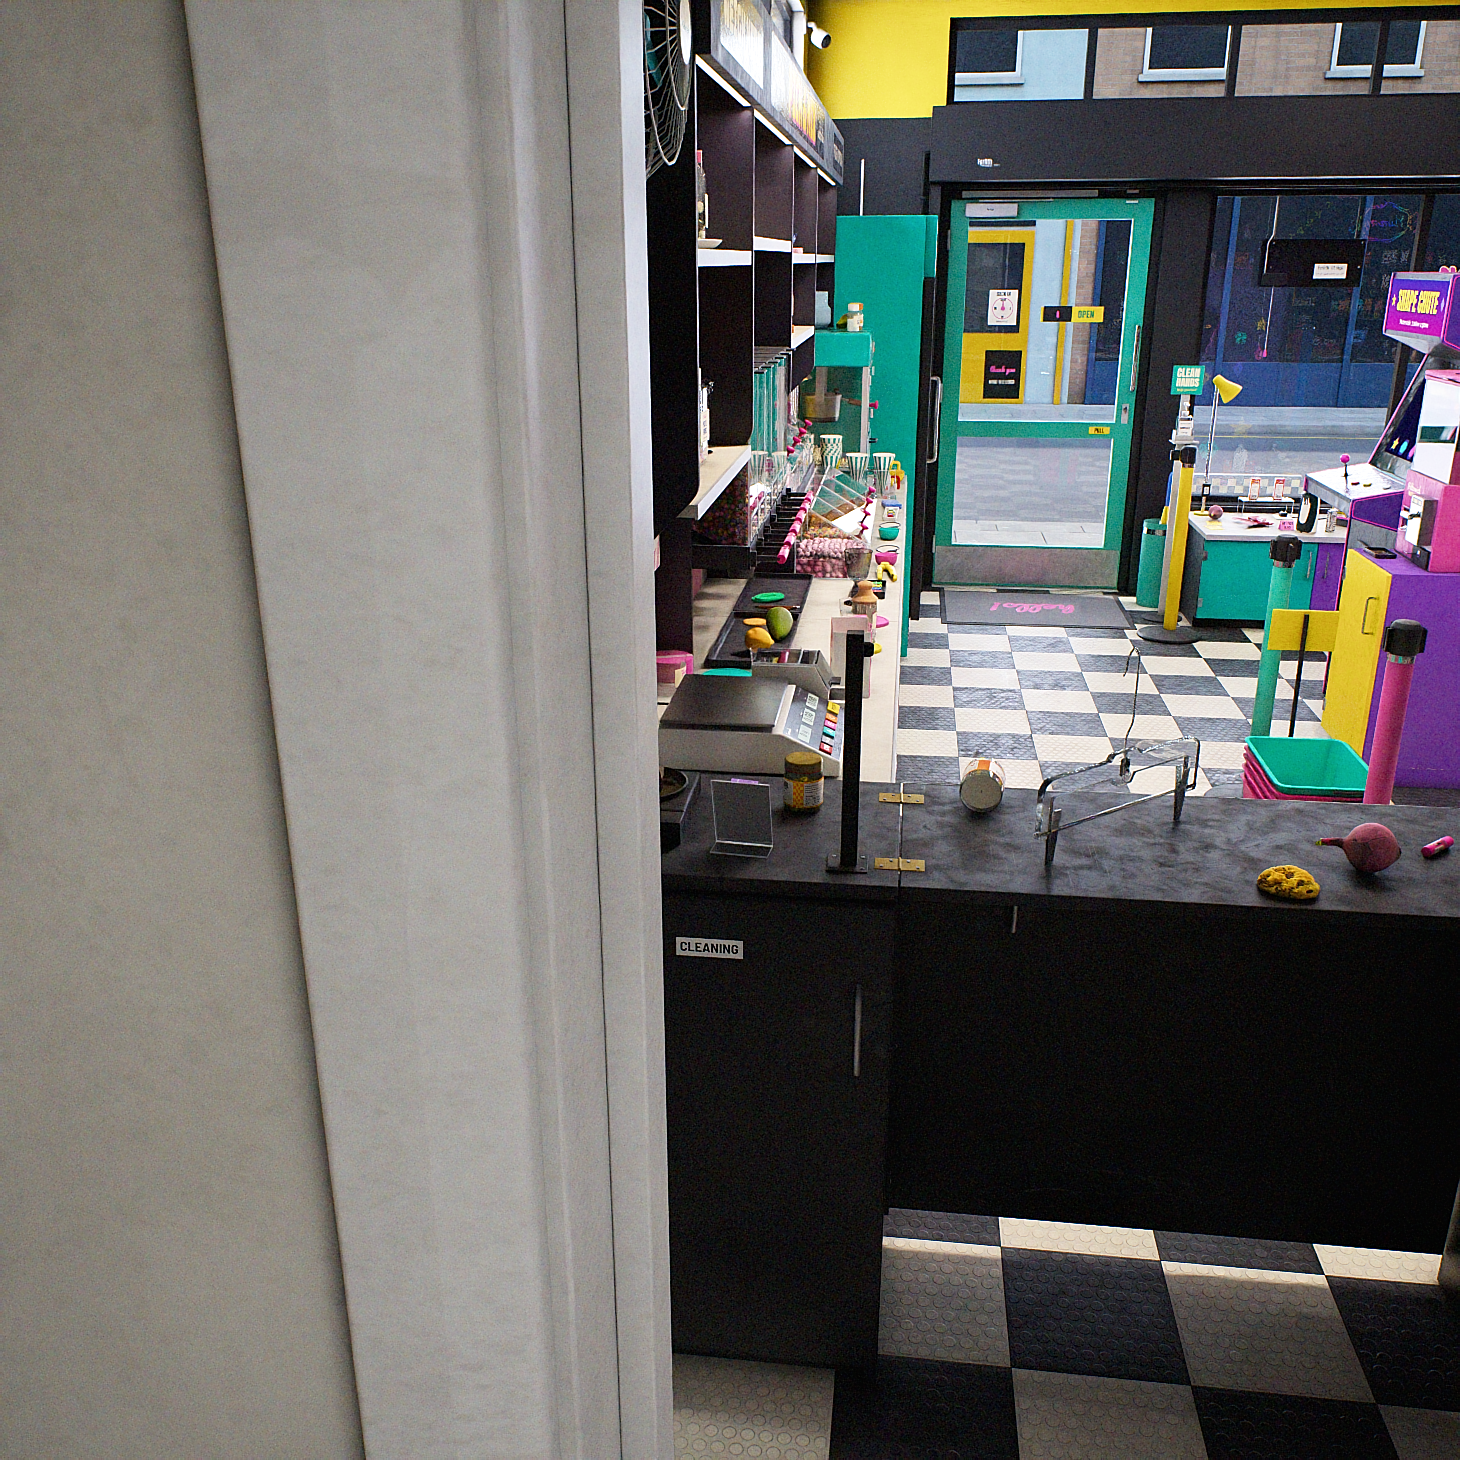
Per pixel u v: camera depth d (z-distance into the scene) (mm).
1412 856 2004
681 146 2004
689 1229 2145
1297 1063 2343
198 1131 344
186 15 241
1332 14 6584
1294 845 2042
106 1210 357
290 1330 362
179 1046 335
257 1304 361
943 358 7329
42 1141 352
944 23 6729
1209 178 6598
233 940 322
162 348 276
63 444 286
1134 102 6471
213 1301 363
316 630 277
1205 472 7075
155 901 322
